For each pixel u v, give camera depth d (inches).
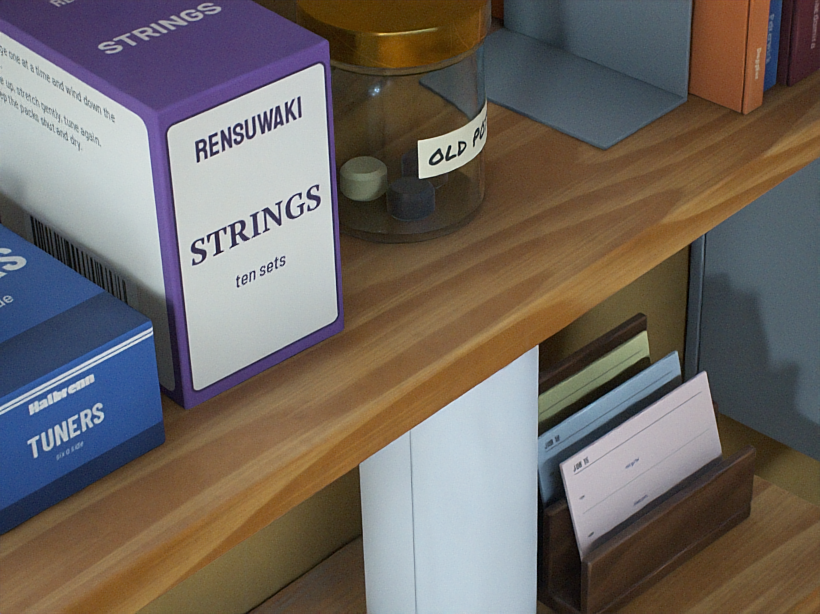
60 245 29.41
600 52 35.87
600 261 31.25
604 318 47.29
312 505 41.87
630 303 47.87
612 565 40.28
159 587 26.51
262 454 27.69
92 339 26.50
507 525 37.14
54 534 26.49
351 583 42.07
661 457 41.61
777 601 41.30
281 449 27.77
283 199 28.02
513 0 36.79
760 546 42.63
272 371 29.19
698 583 41.79
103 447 27.13
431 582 37.46
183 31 27.69
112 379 26.76
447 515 36.56
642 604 41.34
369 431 28.54
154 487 27.20
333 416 28.32
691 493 41.31
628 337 42.97
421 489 36.33
